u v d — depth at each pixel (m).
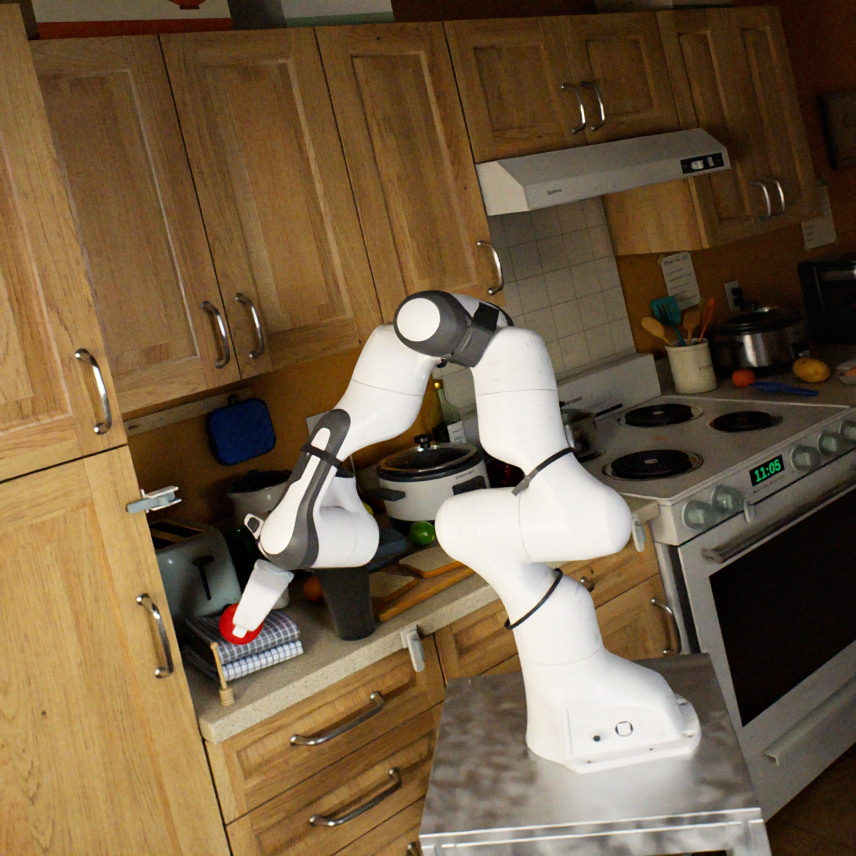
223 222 2.012
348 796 1.733
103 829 1.489
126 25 1.961
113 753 1.508
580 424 2.589
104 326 1.850
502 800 1.299
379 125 2.268
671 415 2.845
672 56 2.908
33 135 1.533
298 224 2.115
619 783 1.293
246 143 2.062
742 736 2.265
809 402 2.777
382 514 2.440
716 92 3.022
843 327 3.498
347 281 2.171
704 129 2.967
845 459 2.619
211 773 1.600
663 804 1.237
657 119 2.839
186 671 1.766
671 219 2.986
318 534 1.474
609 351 3.105
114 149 1.896
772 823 2.364
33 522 1.478
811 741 2.425
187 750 1.574
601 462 2.562
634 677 1.385
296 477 1.506
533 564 1.411
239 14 2.373
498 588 1.385
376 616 1.835
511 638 1.979
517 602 1.371
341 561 1.513
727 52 3.067
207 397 2.310
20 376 1.486
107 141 1.889
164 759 1.551
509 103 2.509
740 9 3.130
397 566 2.048
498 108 2.488
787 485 2.491
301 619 1.904
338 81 2.211
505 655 1.966
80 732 1.484
